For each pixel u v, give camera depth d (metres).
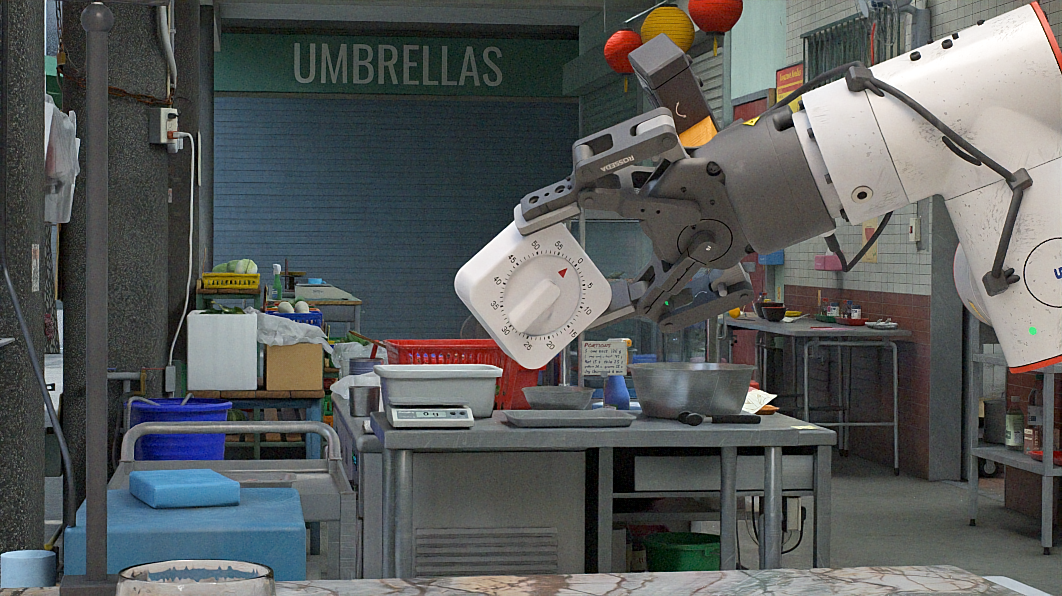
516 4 16.306
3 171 2.689
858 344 9.955
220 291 10.152
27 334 2.555
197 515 2.430
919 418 9.928
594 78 18.071
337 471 3.658
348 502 3.179
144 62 7.112
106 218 1.734
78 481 7.118
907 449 10.108
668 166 1.130
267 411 11.868
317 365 7.289
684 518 5.449
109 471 7.131
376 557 4.783
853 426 11.015
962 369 9.841
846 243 11.154
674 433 4.280
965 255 1.115
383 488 4.646
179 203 11.544
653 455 5.389
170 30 7.364
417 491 4.793
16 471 2.748
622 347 4.726
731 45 13.843
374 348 5.763
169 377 7.171
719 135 1.127
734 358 13.585
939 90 1.079
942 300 9.756
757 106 12.985
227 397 7.228
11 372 2.737
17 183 2.741
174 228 11.544
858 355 10.928
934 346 9.756
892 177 1.092
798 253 12.132
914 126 1.081
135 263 7.125
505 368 5.051
